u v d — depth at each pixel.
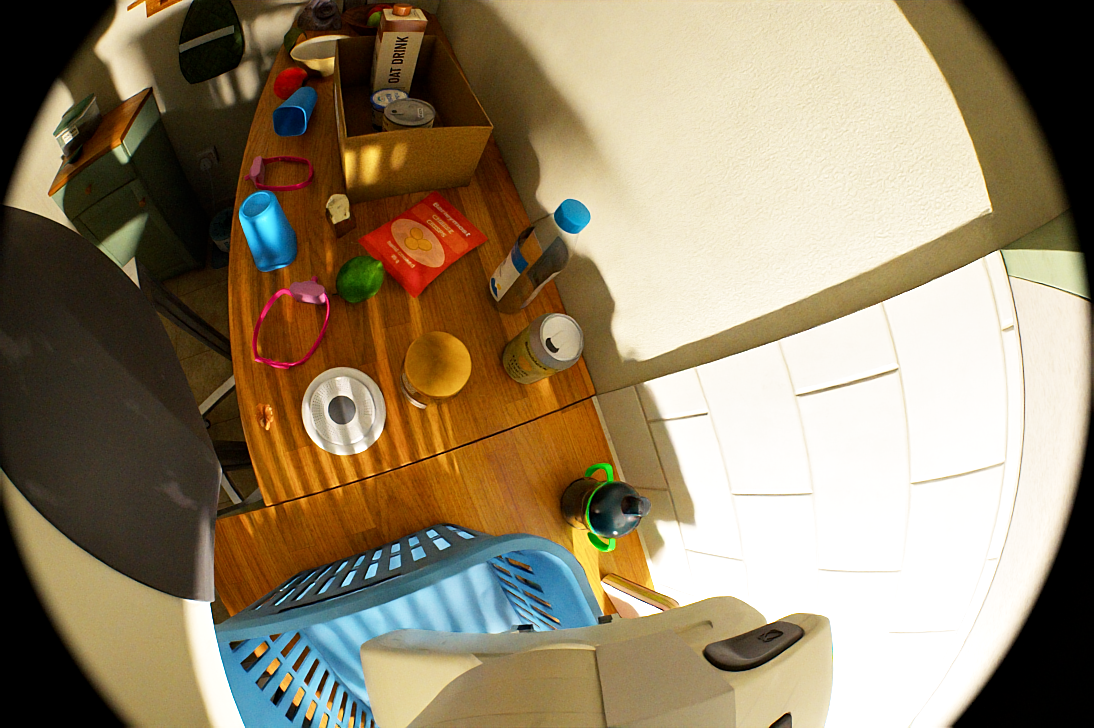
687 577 0.375
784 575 0.235
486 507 0.373
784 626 0.053
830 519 0.193
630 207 0.341
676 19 0.186
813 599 0.197
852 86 0.098
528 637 0.131
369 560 0.245
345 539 0.292
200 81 0.344
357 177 0.348
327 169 0.386
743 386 0.268
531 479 0.407
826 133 0.139
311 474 0.296
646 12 0.206
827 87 0.117
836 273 0.174
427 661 0.085
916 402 0.122
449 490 0.361
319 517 0.286
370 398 0.328
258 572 0.227
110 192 0.256
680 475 0.362
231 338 0.284
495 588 0.342
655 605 0.298
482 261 0.460
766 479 0.257
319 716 0.129
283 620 0.104
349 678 0.220
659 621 0.123
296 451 0.295
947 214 0.075
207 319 0.884
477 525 0.362
